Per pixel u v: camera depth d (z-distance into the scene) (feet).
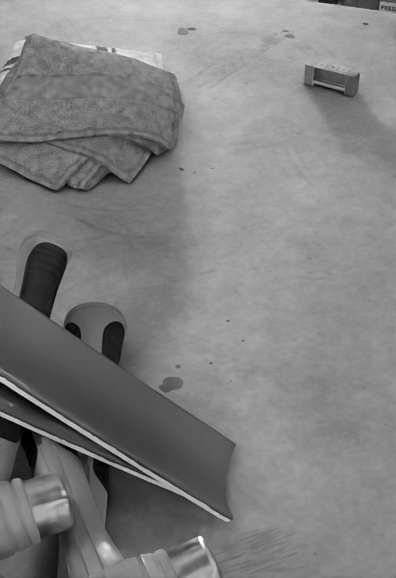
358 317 2.497
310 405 2.243
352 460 2.109
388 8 9.862
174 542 1.925
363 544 1.926
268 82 3.549
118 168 2.970
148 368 2.330
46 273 2.102
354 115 3.365
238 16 4.044
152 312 2.496
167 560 1.532
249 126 3.278
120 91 3.077
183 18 4.012
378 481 2.061
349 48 3.819
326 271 2.649
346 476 2.072
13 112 3.001
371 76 3.621
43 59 3.080
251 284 2.596
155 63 3.373
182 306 2.517
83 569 1.589
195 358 2.362
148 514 1.981
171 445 1.981
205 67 3.636
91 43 3.795
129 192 2.937
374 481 2.061
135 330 2.439
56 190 2.928
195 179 3.003
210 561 1.528
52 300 2.102
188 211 2.863
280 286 2.592
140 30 3.903
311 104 3.420
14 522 1.553
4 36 3.847
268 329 2.453
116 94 3.068
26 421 1.749
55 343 1.898
